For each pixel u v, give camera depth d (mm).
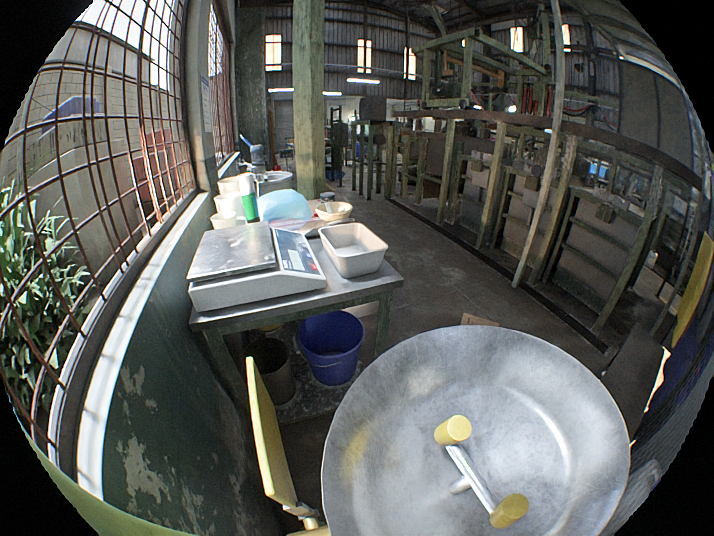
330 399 1040
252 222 848
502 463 202
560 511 113
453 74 2639
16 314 91
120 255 2282
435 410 255
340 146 4797
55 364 547
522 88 2933
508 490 170
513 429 226
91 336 249
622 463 96
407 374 258
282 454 179
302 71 1559
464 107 2356
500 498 165
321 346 1247
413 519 152
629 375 716
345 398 209
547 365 241
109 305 319
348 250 869
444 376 275
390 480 186
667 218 2166
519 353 263
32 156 935
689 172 485
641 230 1043
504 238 2752
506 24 7534
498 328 281
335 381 1074
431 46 2466
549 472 164
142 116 481
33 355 549
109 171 2031
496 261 2548
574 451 164
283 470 155
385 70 8262
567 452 171
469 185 3085
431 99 2873
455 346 279
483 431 236
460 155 2966
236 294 574
